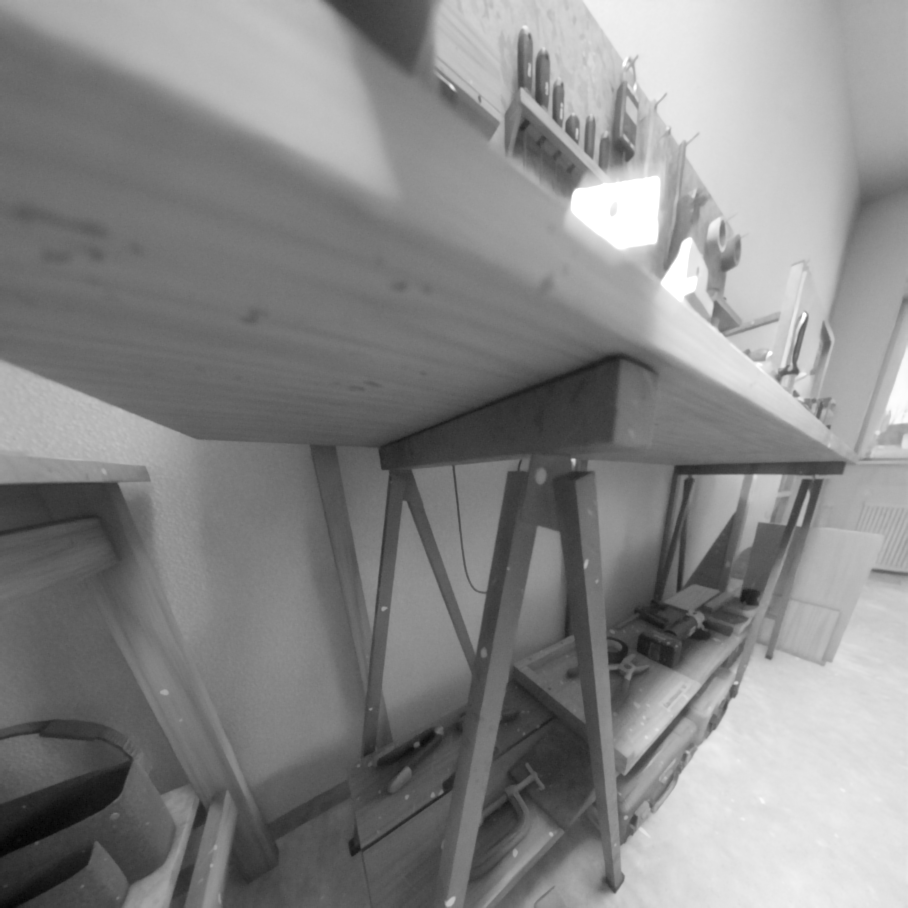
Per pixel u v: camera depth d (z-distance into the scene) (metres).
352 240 0.077
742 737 0.997
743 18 0.995
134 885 0.403
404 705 0.847
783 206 1.550
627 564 1.456
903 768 0.881
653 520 1.510
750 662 1.407
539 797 0.543
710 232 1.078
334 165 0.061
